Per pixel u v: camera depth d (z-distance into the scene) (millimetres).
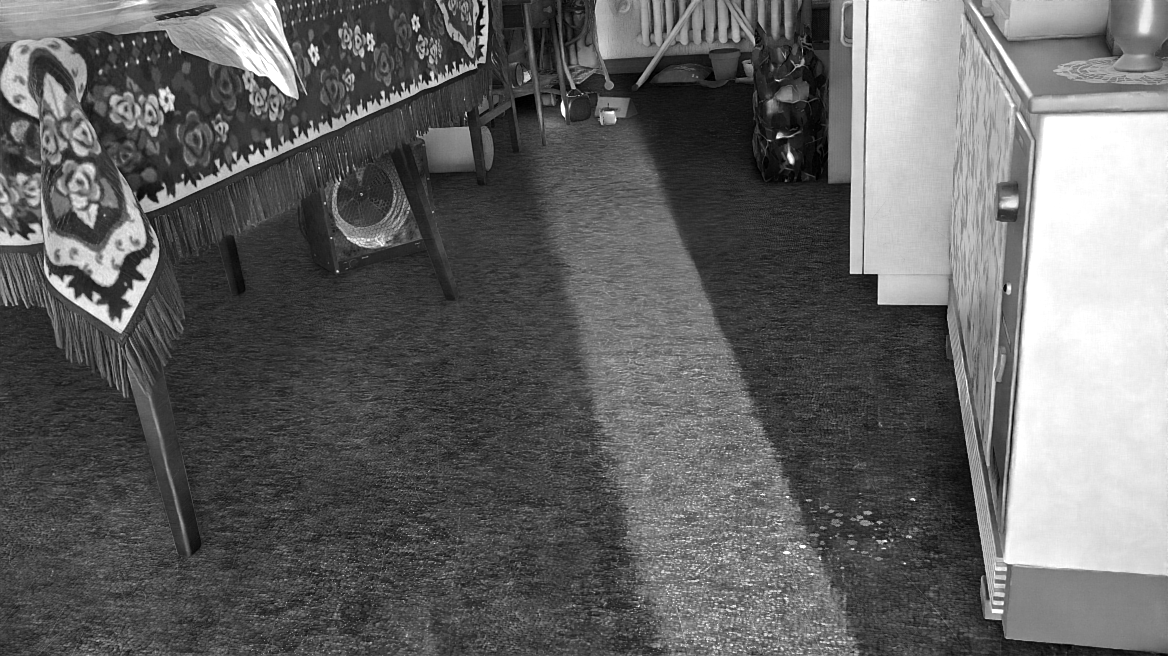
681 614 1329
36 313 2605
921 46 1962
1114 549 1110
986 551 1278
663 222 2837
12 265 1253
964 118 1670
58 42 1149
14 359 2334
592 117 4184
